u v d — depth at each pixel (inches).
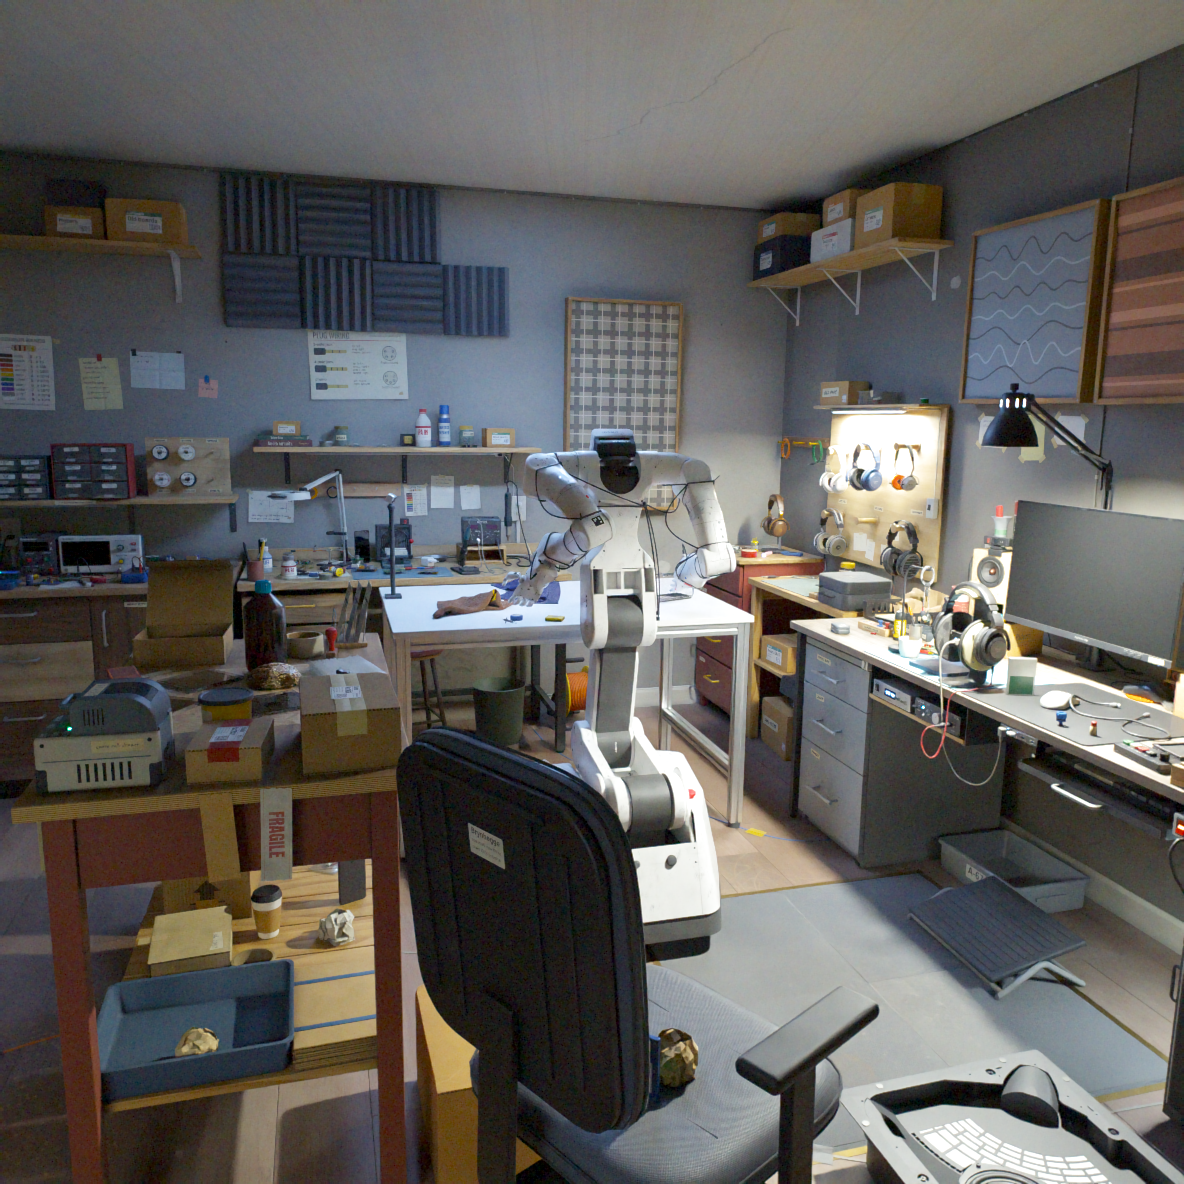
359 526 174.40
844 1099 75.35
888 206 139.90
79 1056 61.81
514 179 164.25
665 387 183.07
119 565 154.36
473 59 109.37
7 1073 84.70
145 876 61.44
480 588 150.88
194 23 100.27
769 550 183.27
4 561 159.85
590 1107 45.97
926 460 145.86
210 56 109.47
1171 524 93.45
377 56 108.83
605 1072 44.44
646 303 179.04
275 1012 74.76
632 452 111.83
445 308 171.20
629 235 178.83
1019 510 113.68
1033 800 127.98
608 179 163.43
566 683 179.90
